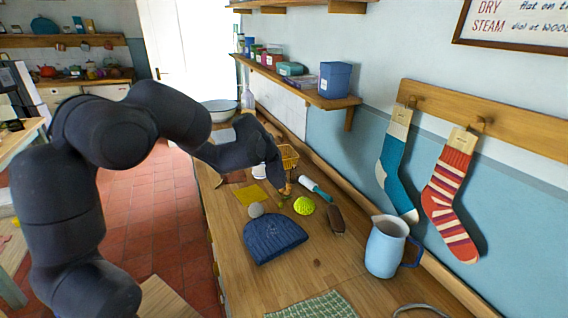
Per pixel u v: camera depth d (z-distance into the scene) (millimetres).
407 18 775
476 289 729
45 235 396
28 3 3004
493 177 635
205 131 573
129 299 466
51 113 3079
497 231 649
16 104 2477
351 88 1076
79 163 413
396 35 822
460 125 669
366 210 1095
